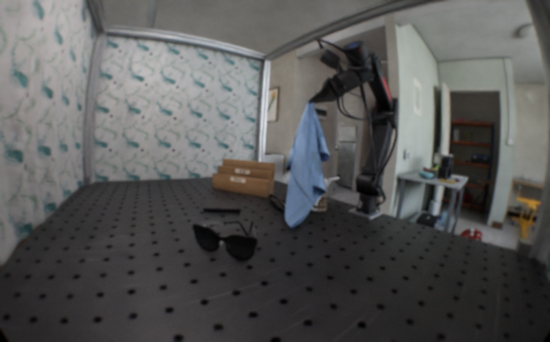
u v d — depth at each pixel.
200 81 1.019
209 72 1.041
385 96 0.620
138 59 0.804
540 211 0.219
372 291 0.263
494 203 1.898
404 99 1.703
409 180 1.779
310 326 0.202
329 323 0.206
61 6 0.256
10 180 0.188
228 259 0.350
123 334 0.141
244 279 0.295
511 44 1.238
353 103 5.098
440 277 0.266
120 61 0.755
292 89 2.968
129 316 0.172
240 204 0.688
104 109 0.748
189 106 1.003
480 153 2.813
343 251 0.398
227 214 0.583
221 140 1.141
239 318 0.211
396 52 1.597
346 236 0.472
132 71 0.798
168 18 2.085
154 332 0.160
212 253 0.364
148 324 0.169
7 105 0.165
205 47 0.985
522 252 0.237
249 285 0.281
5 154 0.173
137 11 1.777
